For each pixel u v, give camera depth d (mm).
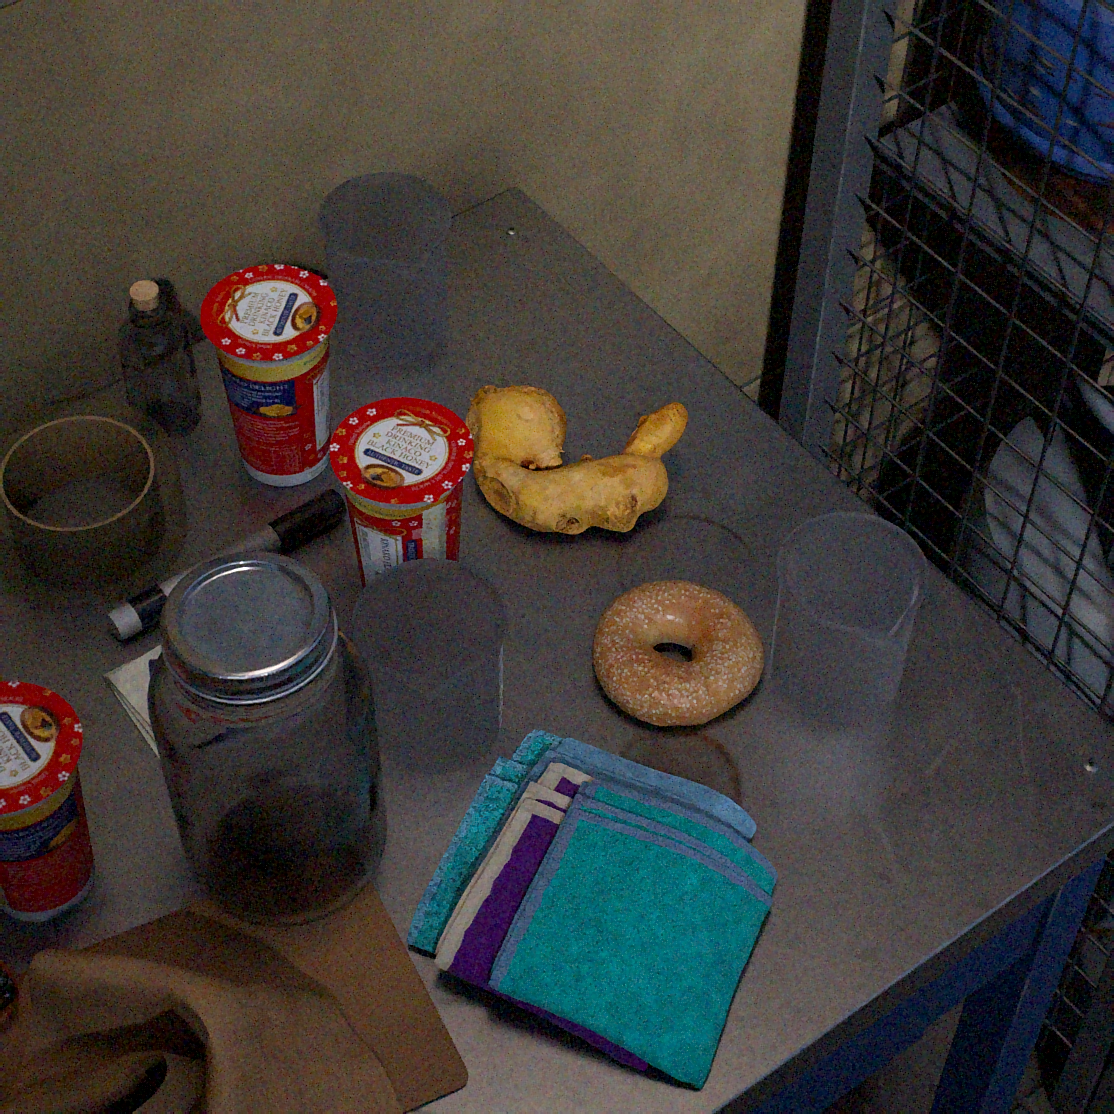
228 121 1223
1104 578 1603
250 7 1180
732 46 1459
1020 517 1649
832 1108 1858
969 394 1993
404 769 1107
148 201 1225
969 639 1163
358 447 1094
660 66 1426
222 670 920
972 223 1436
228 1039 950
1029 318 1970
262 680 920
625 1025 993
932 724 1128
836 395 1664
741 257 1626
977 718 1131
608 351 1291
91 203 1200
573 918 1009
